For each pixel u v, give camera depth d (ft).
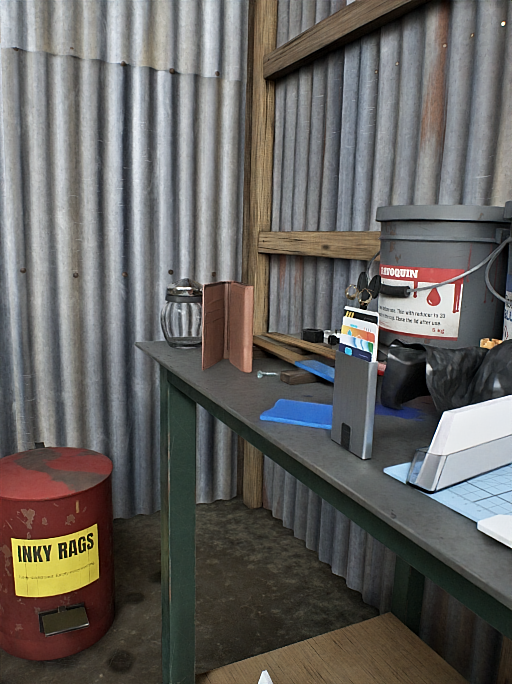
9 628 4.134
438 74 3.891
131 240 5.885
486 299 2.605
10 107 5.147
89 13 5.284
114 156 5.643
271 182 6.060
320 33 4.803
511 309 2.193
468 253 2.544
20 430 5.734
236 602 4.939
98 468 4.376
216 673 3.221
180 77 5.813
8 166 5.252
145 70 5.596
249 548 5.829
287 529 6.238
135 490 6.413
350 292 4.918
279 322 6.152
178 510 2.818
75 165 5.488
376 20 4.182
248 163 6.344
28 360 5.601
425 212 2.545
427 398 1.923
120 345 6.001
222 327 2.398
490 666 3.768
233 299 2.322
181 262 6.171
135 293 6.011
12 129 5.181
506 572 0.897
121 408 6.125
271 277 6.253
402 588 3.706
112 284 5.883
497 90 3.475
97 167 5.565
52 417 5.808
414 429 1.597
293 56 5.224
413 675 3.233
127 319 5.978
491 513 1.075
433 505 1.130
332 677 3.210
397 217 2.652
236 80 6.026
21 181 5.283
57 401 5.804
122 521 6.309
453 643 4.034
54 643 4.156
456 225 2.526
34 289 5.556
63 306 5.701
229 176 6.216
